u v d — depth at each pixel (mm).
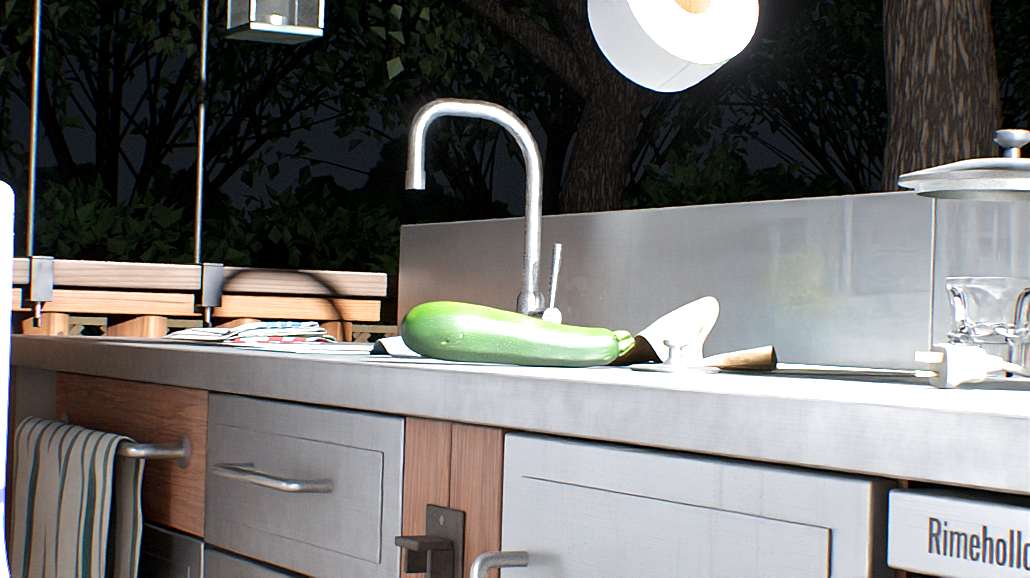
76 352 2522
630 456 1388
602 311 2660
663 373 1676
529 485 1508
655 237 2551
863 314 2175
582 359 1761
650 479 1364
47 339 2646
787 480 1227
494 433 1566
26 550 2460
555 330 1758
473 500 1594
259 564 2010
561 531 1464
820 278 2244
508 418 1508
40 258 3011
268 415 1990
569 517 1454
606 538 1408
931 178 1685
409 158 2597
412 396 1657
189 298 3150
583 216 2713
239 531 2049
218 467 1976
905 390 1387
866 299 2171
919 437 1092
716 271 2427
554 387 1448
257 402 2017
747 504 1263
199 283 3131
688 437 1291
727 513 1278
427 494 1668
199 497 2159
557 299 2768
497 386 1525
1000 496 1112
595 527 1421
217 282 3136
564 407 1434
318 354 2060
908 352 2107
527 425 1481
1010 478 1028
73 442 2334
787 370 1889
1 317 1103
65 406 2624
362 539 1774
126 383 2398
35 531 2450
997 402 1191
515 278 2878
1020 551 1049
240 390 2009
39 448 2450
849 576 1171
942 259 2064
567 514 1457
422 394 1640
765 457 1217
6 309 1112
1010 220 1978
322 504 1856
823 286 2239
